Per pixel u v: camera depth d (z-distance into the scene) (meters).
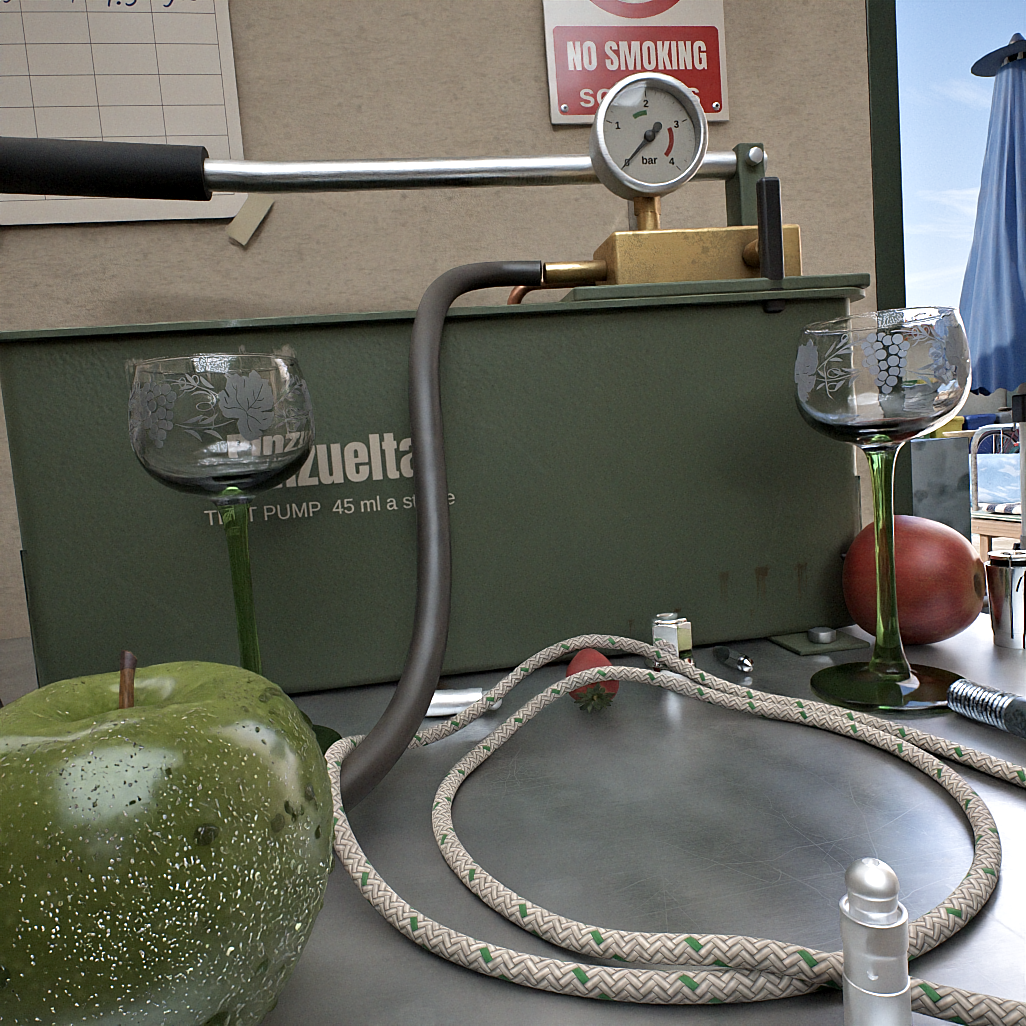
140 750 0.136
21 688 0.462
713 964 0.164
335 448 0.389
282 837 0.146
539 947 0.186
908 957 0.168
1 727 0.141
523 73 0.665
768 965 0.160
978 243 3.378
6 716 0.146
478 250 0.670
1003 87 3.273
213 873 0.134
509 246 0.674
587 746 0.306
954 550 0.379
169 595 0.383
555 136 0.673
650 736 0.311
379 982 0.178
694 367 0.415
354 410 0.390
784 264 0.439
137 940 0.127
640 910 0.197
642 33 0.670
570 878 0.214
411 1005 0.169
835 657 0.397
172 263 0.634
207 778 0.138
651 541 0.418
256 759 0.147
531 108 0.668
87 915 0.124
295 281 0.649
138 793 0.132
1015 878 0.198
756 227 0.436
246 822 0.140
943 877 0.201
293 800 0.151
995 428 5.652
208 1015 0.137
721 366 0.417
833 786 0.256
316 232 0.649
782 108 0.701
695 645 0.432
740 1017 0.159
